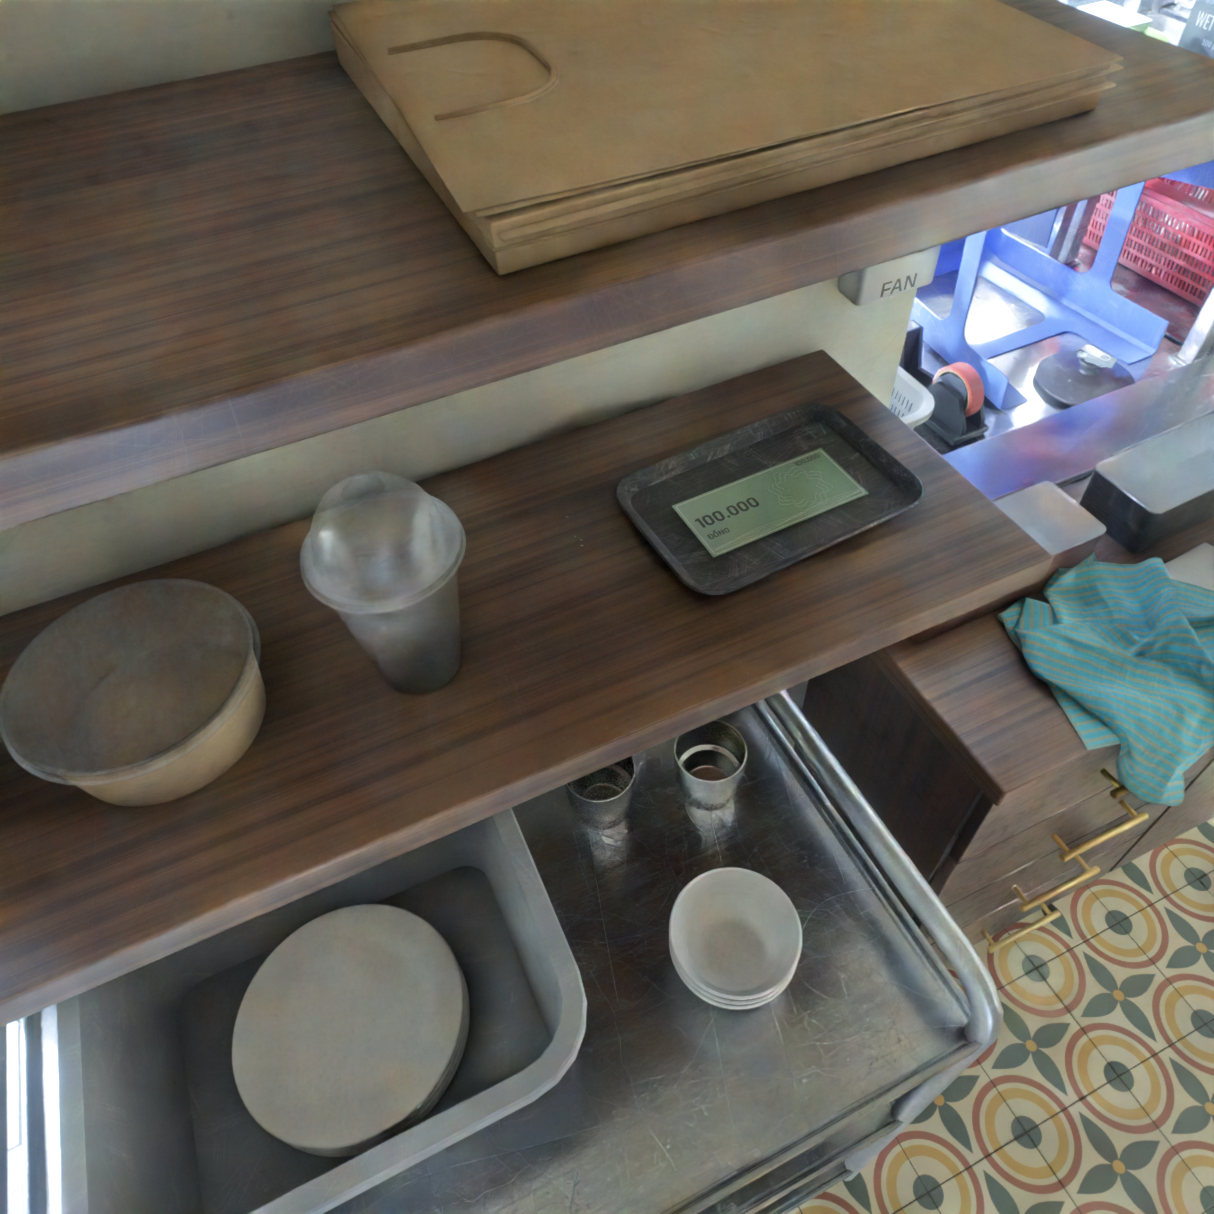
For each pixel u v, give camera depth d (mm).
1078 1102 1525
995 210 397
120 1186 647
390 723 598
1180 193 1561
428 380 334
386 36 453
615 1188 728
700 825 929
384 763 578
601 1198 724
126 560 703
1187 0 1421
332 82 482
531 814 946
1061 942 1695
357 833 547
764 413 792
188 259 365
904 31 425
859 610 642
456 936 862
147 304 344
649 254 352
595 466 757
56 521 655
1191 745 1037
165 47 491
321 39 519
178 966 819
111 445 299
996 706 1030
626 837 924
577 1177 734
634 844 919
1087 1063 1562
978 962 754
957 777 1055
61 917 521
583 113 380
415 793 563
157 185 410
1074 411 1345
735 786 900
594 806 872
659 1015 811
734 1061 784
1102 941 1693
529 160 353
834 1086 768
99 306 344
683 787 909
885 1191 1455
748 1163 735
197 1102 779
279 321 332
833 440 760
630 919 869
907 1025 797
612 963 843
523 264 347
